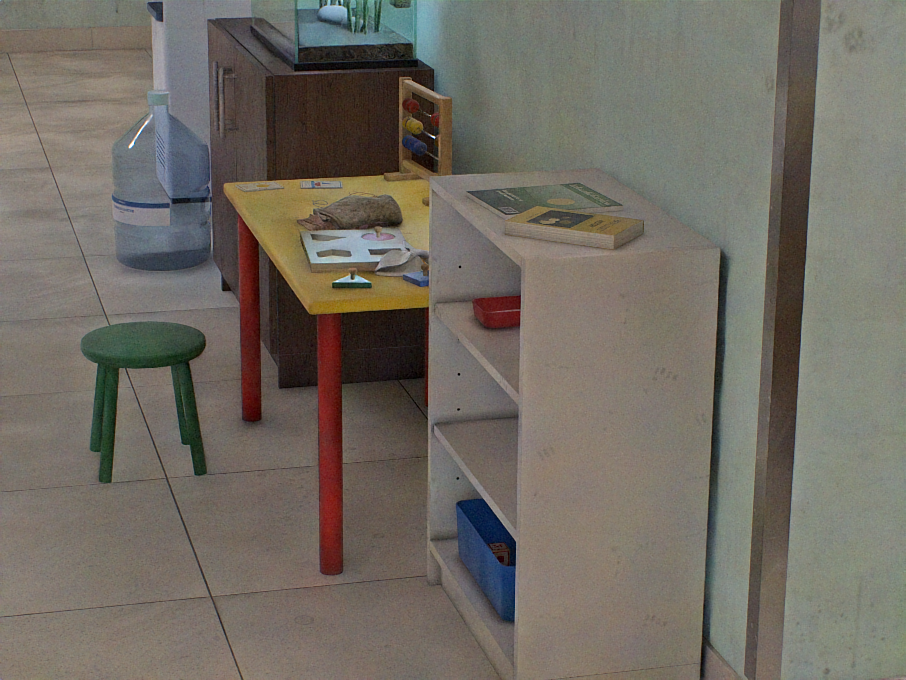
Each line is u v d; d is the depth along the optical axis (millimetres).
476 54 4388
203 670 3404
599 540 3178
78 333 5189
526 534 3144
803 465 3035
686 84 3230
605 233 3076
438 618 3604
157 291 5561
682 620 3256
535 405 3087
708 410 3163
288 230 4071
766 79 2931
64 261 5845
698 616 3261
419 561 3841
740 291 3075
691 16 3191
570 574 3182
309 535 3955
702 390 3150
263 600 3669
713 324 3124
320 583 3742
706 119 3160
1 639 3508
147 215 5676
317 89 4612
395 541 3931
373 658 3452
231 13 6381
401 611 3630
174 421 4568
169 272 5744
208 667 3414
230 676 3384
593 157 3689
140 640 3509
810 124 2883
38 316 5328
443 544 3690
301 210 4230
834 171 2914
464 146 4531
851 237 2950
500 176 3537
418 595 3695
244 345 4522
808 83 2865
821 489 3055
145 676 3381
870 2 2855
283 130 4619
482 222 3228
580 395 3101
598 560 3188
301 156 4646
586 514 3160
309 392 4766
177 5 6332
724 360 3154
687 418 3157
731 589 3188
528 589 3171
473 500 3625
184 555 3857
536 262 3023
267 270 4716
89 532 3959
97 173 6921
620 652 3244
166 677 3378
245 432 4504
